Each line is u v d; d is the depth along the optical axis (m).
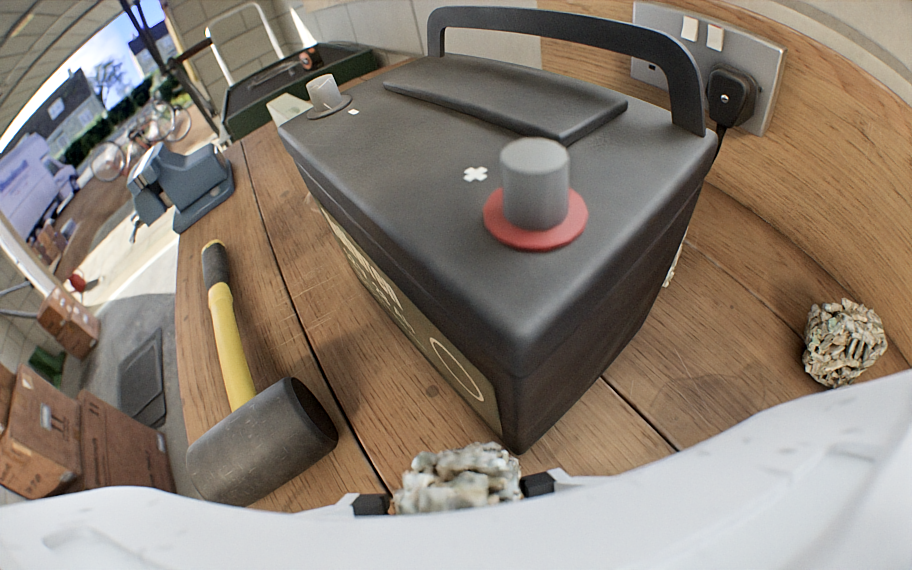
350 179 0.117
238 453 0.157
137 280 1.998
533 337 0.071
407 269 0.105
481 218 0.092
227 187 0.455
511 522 0.052
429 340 0.163
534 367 0.089
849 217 0.159
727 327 0.207
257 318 0.292
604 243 0.080
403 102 0.155
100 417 0.776
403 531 0.053
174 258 2.028
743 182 0.263
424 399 0.223
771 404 0.161
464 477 0.090
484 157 0.111
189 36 1.394
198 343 0.286
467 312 0.081
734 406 0.171
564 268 0.077
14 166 3.414
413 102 0.153
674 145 0.102
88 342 1.583
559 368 0.107
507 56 0.516
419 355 0.244
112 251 2.522
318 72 0.761
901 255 0.108
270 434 0.165
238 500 0.155
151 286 1.890
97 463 0.624
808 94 0.147
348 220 0.149
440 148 0.119
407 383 0.232
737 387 0.178
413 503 0.086
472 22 0.158
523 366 0.078
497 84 0.138
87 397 0.754
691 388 0.188
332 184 0.124
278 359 0.260
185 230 0.436
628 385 0.201
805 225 0.212
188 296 0.334
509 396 0.104
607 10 0.274
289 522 0.055
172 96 8.373
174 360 1.425
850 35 0.085
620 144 0.106
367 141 0.134
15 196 3.523
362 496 0.100
